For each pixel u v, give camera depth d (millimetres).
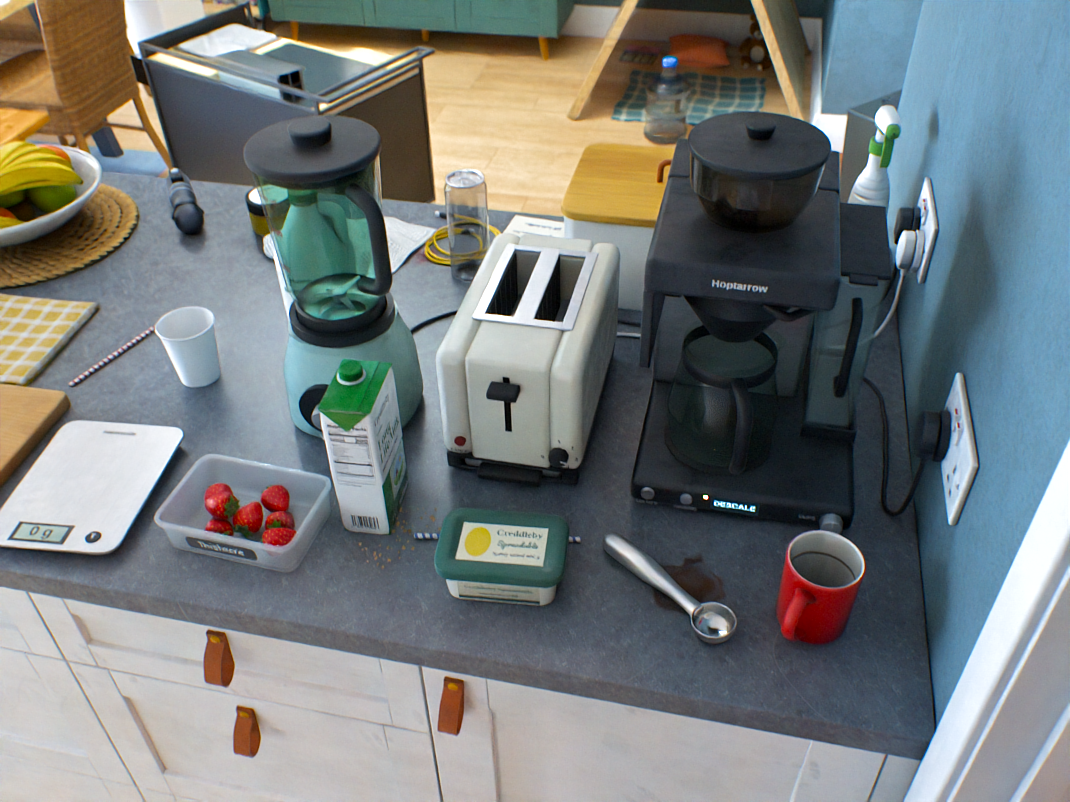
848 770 1022
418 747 1199
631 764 1129
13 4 3279
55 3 3128
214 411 1331
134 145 4095
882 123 1373
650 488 1152
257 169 1040
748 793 1112
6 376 1382
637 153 1540
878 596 1068
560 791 1208
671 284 970
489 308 1182
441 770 1224
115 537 1131
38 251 1644
